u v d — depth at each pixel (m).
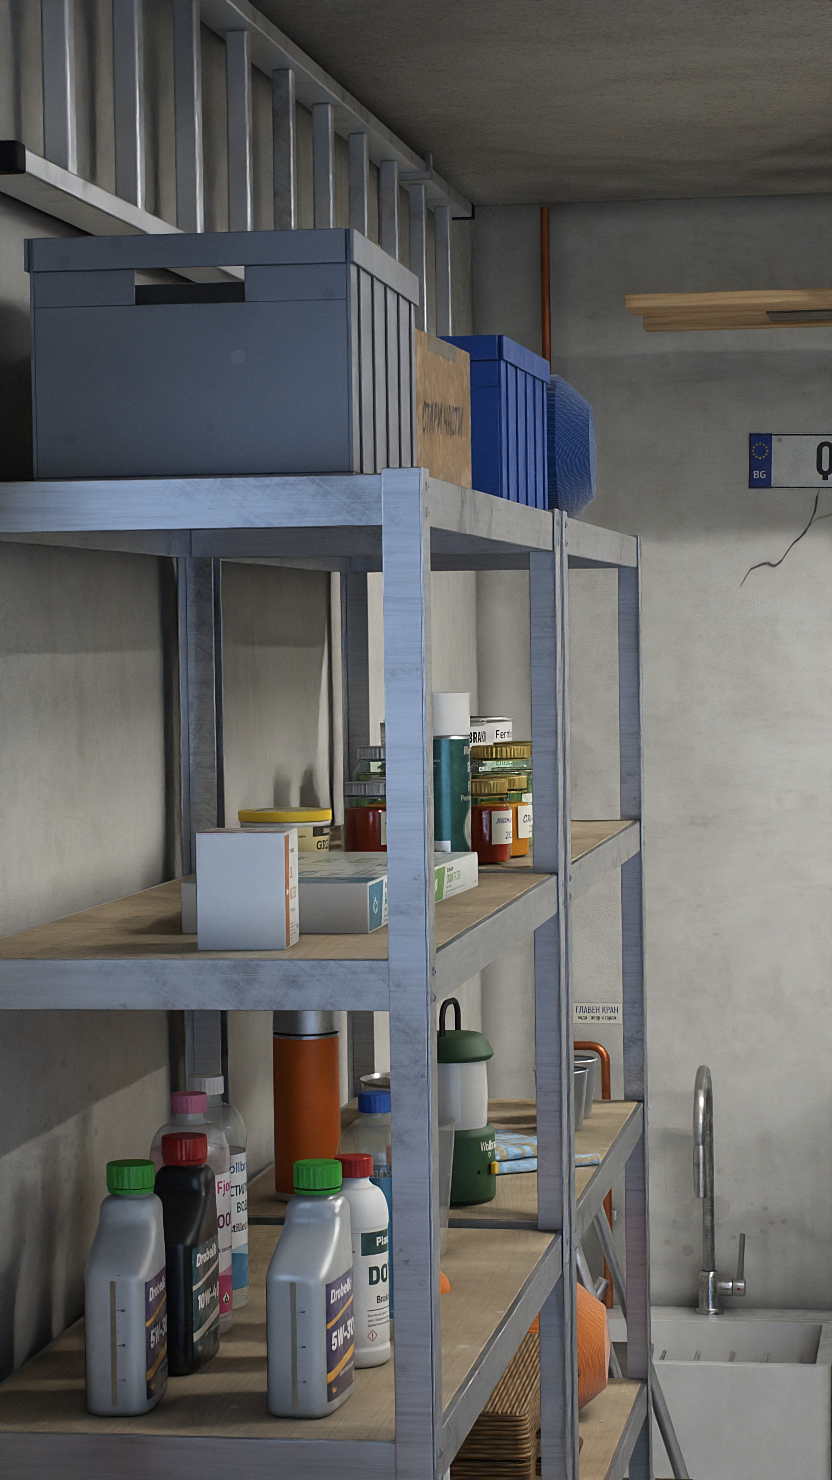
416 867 2.735
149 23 3.724
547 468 4.379
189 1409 2.889
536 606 3.712
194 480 2.758
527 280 6.290
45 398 2.857
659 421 6.258
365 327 2.889
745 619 6.245
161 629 3.755
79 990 2.792
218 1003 2.772
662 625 6.272
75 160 3.187
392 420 3.045
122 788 3.569
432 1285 2.746
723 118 5.261
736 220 6.218
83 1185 3.395
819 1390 5.780
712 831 6.271
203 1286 3.045
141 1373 2.863
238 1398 2.927
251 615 4.248
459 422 3.555
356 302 2.841
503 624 6.323
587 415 4.419
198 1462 2.790
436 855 3.481
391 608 2.730
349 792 3.880
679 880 6.285
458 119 5.230
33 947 2.899
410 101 5.047
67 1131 3.334
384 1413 2.863
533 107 5.122
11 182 3.016
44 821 3.257
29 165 2.968
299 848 3.596
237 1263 3.309
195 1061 3.800
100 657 3.480
